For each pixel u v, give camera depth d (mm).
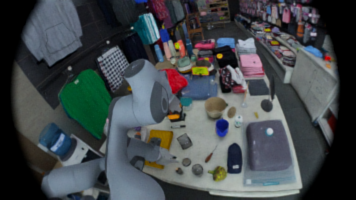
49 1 476
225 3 6551
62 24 636
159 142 561
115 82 1370
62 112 895
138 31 1849
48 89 757
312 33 1119
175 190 1116
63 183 222
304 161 774
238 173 549
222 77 1164
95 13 1188
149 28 1848
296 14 1374
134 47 1701
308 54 1054
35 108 626
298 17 1282
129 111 282
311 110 1050
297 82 1435
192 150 780
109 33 1475
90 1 1069
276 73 2080
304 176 664
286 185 371
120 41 1701
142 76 280
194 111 1061
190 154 760
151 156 496
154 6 1862
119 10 1151
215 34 5388
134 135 919
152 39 1951
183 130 937
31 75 590
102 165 419
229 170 575
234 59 1309
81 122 917
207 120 944
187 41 1663
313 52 1005
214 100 979
